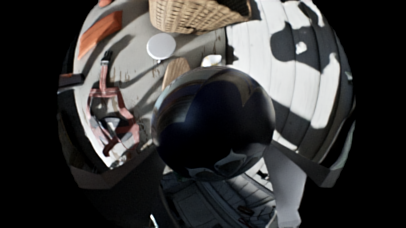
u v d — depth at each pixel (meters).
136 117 0.199
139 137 0.210
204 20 0.124
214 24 0.144
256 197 0.242
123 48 0.119
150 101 0.213
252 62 0.226
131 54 0.141
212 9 0.081
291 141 0.153
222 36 0.266
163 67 0.205
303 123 0.122
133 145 0.207
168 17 0.100
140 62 0.164
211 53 0.269
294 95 0.139
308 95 0.104
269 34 0.141
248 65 0.248
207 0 0.057
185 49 0.219
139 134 0.214
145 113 0.213
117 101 0.142
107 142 0.136
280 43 0.128
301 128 0.127
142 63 0.169
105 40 0.067
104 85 0.114
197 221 0.681
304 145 0.111
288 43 0.109
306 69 0.092
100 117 0.122
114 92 0.139
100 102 0.116
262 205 0.173
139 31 0.124
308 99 0.105
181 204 1.107
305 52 0.077
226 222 0.567
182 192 1.396
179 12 0.087
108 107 0.137
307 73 0.093
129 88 0.168
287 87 0.155
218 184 0.603
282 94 0.171
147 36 0.145
